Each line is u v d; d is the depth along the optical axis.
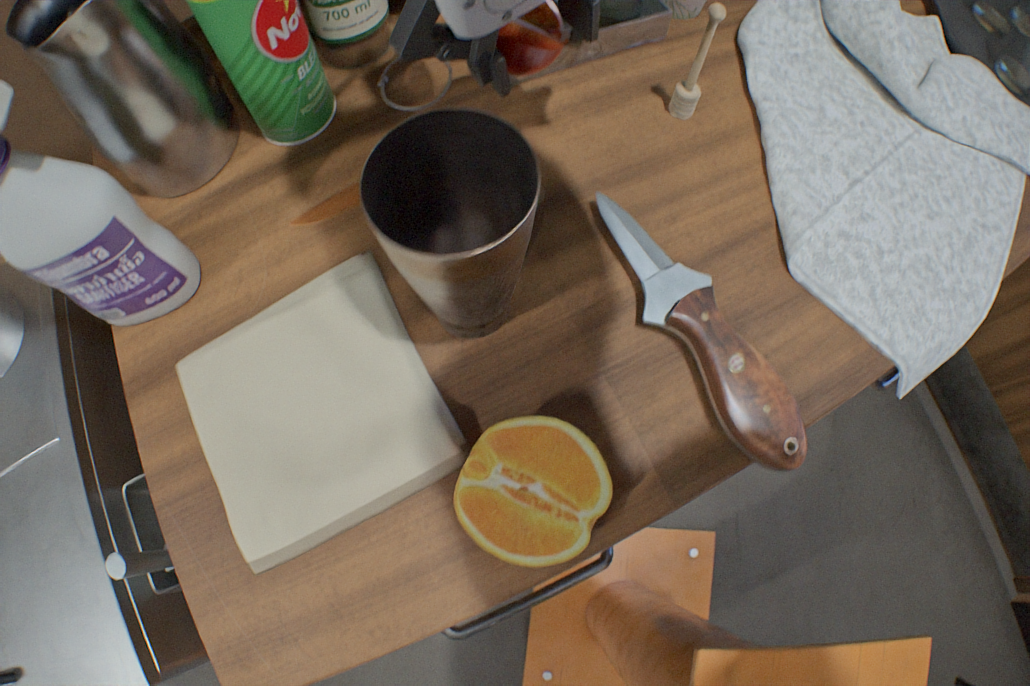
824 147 0.400
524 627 1.102
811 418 0.341
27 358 0.451
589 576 0.375
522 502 0.287
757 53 0.418
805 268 0.369
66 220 0.239
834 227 0.381
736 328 0.360
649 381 0.348
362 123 0.411
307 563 0.311
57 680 0.362
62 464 0.429
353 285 0.362
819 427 1.237
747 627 1.095
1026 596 1.039
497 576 0.311
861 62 0.430
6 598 0.382
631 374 0.350
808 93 0.418
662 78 0.428
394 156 0.247
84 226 0.249
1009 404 1.011
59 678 0.363
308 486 0.312
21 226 0.226
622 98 0.420
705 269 0.373
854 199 0.390
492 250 0.219
